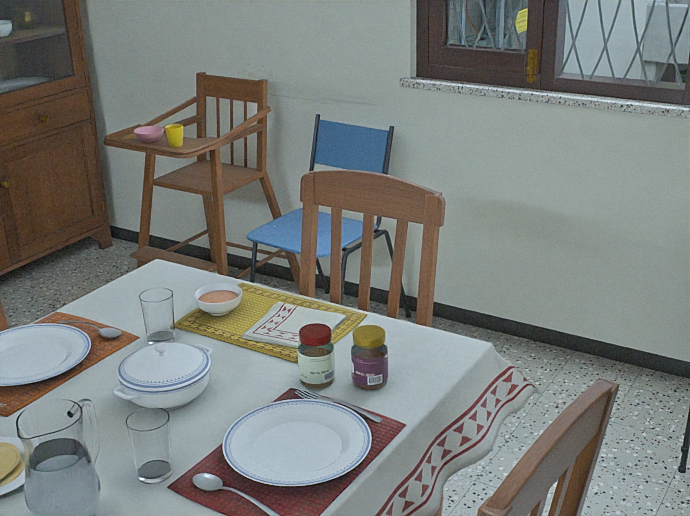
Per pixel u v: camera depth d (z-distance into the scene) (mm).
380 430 1663
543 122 3179
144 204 3644
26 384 1841
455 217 3500
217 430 1681
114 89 4214
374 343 1752
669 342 3222
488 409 1906
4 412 1749
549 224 3304
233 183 3563
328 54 3540
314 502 1482
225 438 1616
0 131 3808
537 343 3487
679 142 2960
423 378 1831
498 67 3242
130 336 2018
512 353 3422
